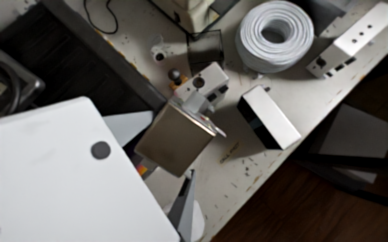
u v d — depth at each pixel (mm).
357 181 865
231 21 457
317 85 402
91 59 188
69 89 183
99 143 51
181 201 129
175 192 382
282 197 1015
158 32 470
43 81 186
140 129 108
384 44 408
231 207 366
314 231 968
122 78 178
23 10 358
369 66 400
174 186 385
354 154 799
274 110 303
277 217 996
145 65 453
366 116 828
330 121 862
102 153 51
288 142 290
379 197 754
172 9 395
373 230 949
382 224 951
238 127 399
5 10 425
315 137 913
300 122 388
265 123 299
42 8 207
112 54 184
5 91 164
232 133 397
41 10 205
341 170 842
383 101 1076
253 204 1021
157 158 130
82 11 507
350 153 801
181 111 121
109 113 173
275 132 295
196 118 123
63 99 181
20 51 196
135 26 481
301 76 410
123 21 488
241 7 463
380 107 1072
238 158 385
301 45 368
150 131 124
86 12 497
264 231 988
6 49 200
